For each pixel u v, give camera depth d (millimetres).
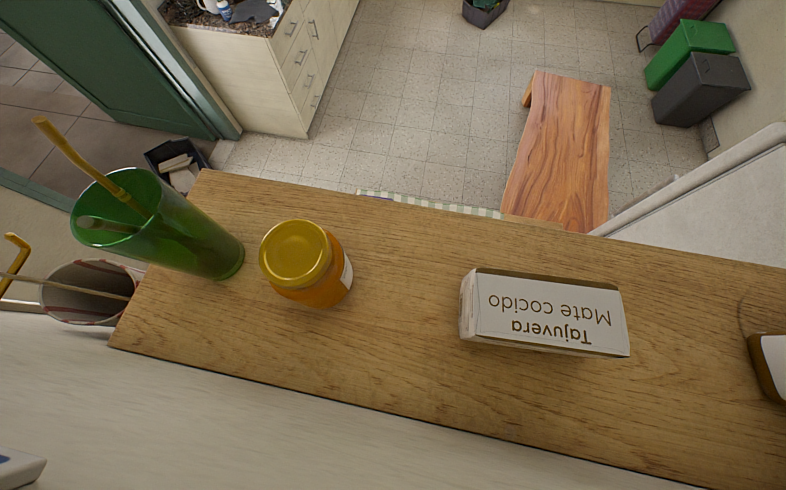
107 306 429
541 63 2674
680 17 2388
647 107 2451
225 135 2298
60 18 1545
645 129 2357
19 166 2259
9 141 2358
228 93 2018
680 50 2229
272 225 357
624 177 2176
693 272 330
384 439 202
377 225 356
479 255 340
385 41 2813
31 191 1161
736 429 270
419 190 2145
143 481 102
